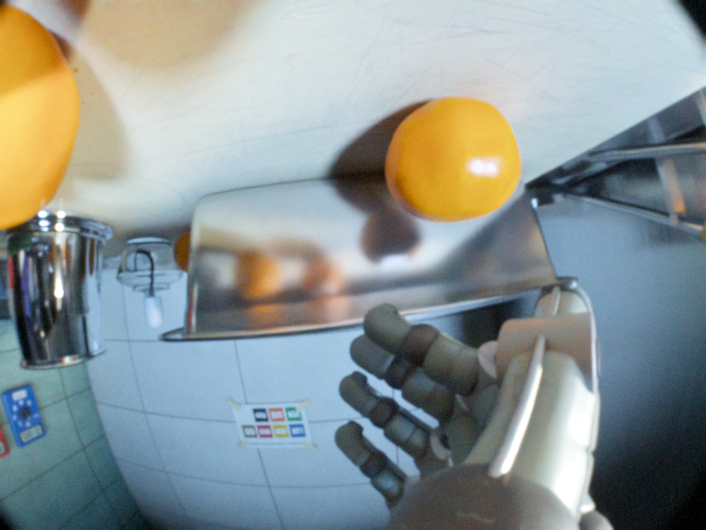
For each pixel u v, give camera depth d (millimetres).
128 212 154
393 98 86
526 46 52
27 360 90
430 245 148
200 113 77
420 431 70
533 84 70
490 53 58
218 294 136
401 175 85
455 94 82
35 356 93
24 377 329
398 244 147
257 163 128
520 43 51
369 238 147
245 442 551
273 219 146
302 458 551
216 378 568
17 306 90
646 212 136
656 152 89
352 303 138
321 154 129
